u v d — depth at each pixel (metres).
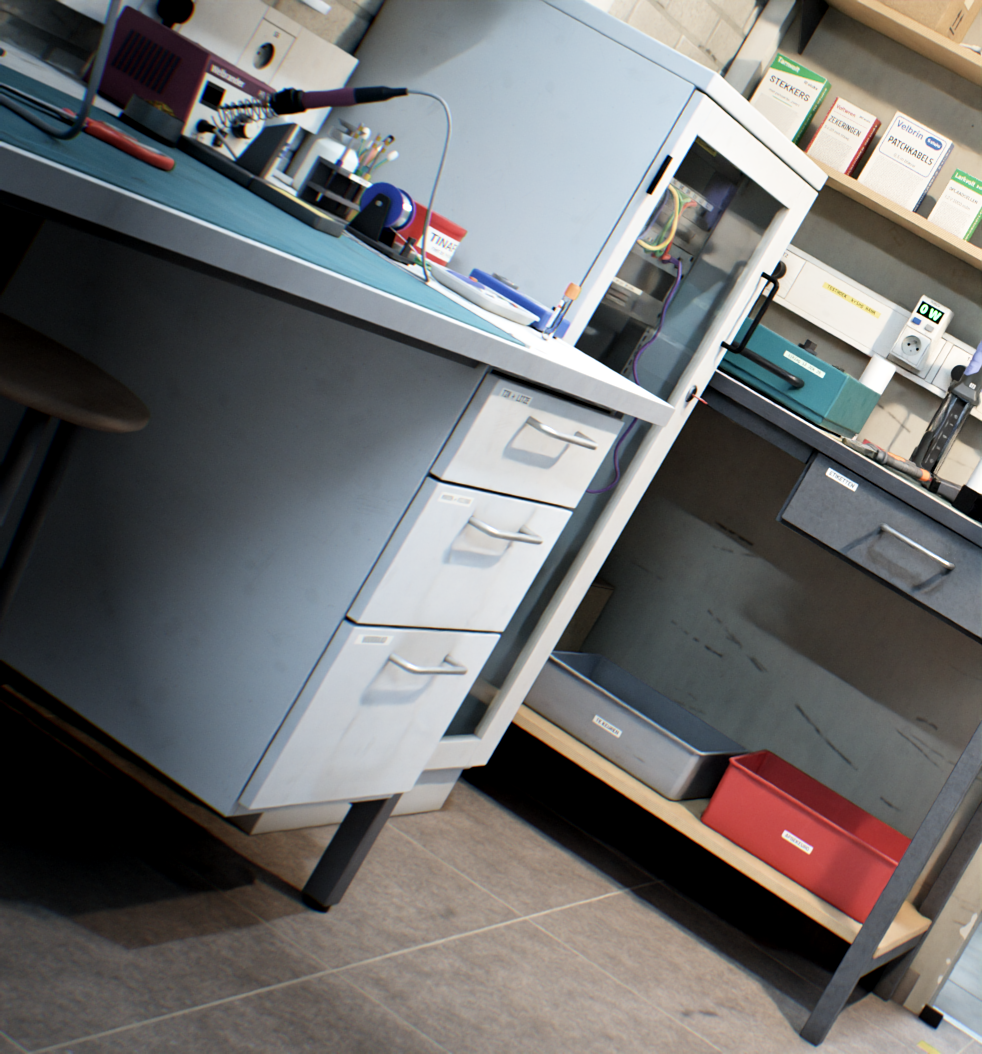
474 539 2.499
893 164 3.951
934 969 3.870
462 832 3.400
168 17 2.512
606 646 4.071
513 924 3.115
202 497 2.391
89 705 2.387
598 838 3.809
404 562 2.364
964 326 4.009
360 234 2.473
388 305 1.985
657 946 3.397
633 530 4.089
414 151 2.944
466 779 3.701
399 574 2.368
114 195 1.552
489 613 2.655
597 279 2.868
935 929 3.878
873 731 3.947
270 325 2.401
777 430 3.497
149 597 2.389
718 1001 3.302
